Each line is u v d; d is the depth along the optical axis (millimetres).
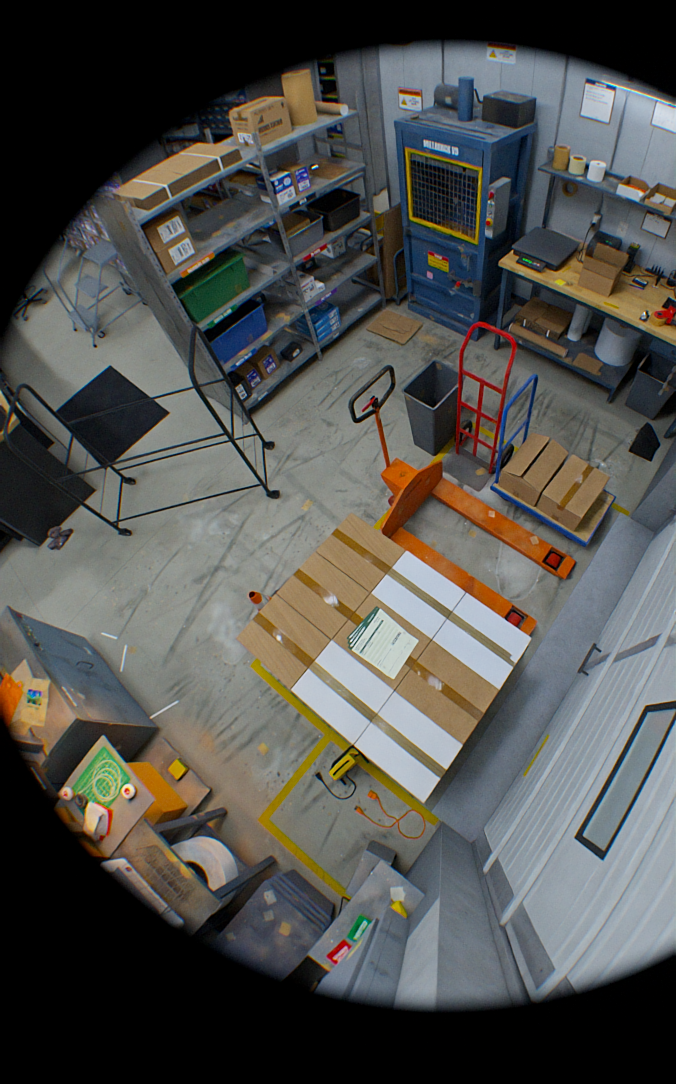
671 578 2044
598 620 2771
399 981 852
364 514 3126
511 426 3499
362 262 3635
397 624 2093
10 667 1832
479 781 2349
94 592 2834
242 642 2048
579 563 2958
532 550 2909
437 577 2205
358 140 4543
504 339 3971
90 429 3506
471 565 2948
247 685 2581
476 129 2564
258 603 2370
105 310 4320
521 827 1742
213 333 2953
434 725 1889
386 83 3052
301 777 2352
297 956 1613
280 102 2203
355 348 3913
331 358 3854
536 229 3194
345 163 2973
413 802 2303
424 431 3128
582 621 2768
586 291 2958
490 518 3019
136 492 3212
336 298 4029
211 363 2892
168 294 2402
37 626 2160
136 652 2653
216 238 2496
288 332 3818
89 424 3533
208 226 2578
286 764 2382
